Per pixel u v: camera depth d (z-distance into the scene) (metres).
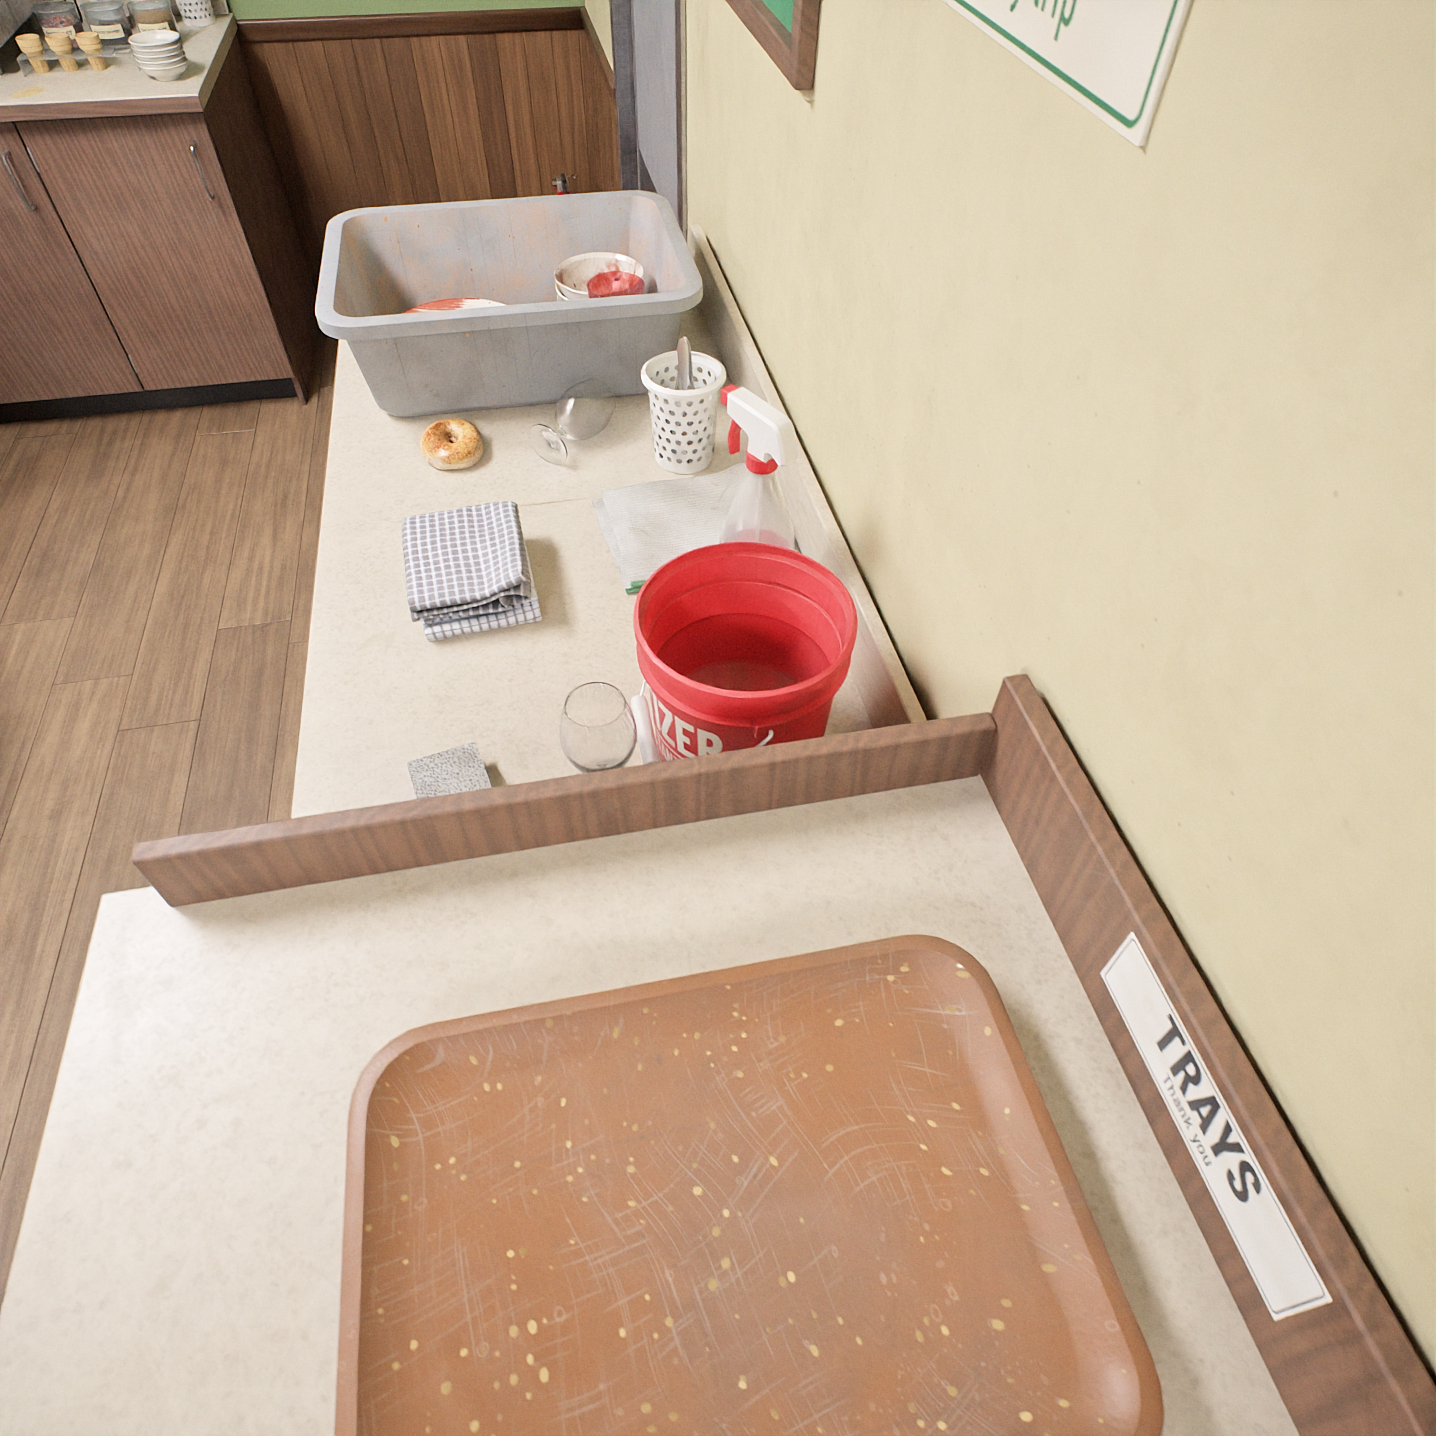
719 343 1.564
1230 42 0.448
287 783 2.094
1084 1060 0.626
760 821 0.746
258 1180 0.572
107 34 2.547
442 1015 0.640
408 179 3.273
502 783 0.994
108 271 2.655
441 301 1.561
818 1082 0.589
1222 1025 0.535
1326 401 0.423
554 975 0.660
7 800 2.054
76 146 2.424
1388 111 0.374
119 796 2.065
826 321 1.097
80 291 2.679
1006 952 0.676
